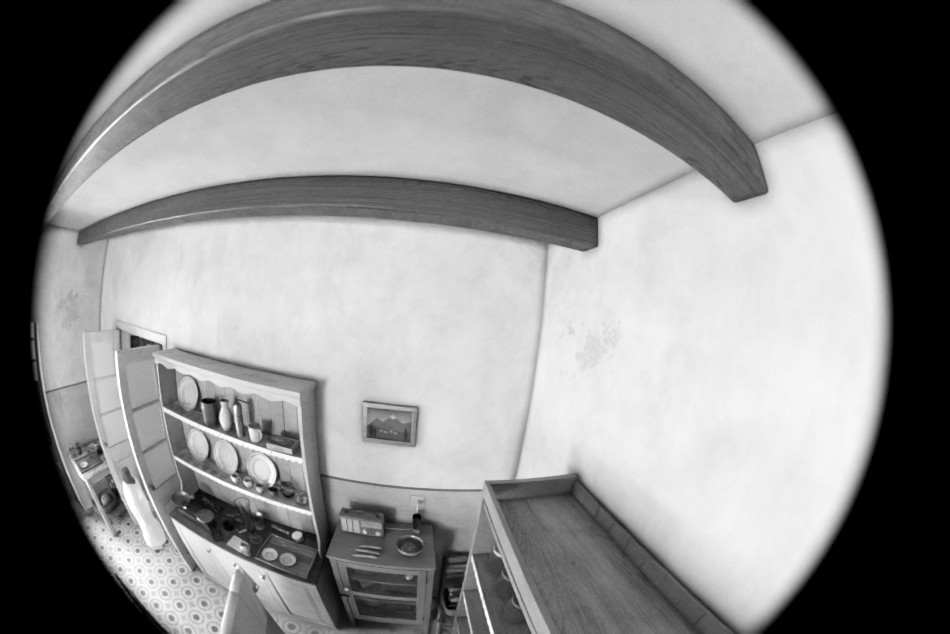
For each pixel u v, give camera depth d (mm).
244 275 1250
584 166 649
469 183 892
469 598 805
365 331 1372
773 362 269
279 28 128
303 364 1328
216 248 1203
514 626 466
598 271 985
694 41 124
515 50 211
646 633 188
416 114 520
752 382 318
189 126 332
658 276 657
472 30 185
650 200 671
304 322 1321
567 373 1154
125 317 1017
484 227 985
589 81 235
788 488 143
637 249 753
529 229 946
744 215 335
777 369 256
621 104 258
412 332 1406
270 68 196
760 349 308
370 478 1399
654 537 447
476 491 1492
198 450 1140
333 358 1352
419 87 421
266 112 418
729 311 403
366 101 459
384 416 1381
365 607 1040
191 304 1182
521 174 777
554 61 217
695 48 137
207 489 1180
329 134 580
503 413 1491
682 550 336
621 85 220
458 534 1491
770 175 229
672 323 594
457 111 503
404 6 146
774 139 178
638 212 737
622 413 752
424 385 1425
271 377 1214
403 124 561
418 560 1107
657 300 659
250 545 903
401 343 1400
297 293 1309
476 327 1451
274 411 1281
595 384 933
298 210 861
